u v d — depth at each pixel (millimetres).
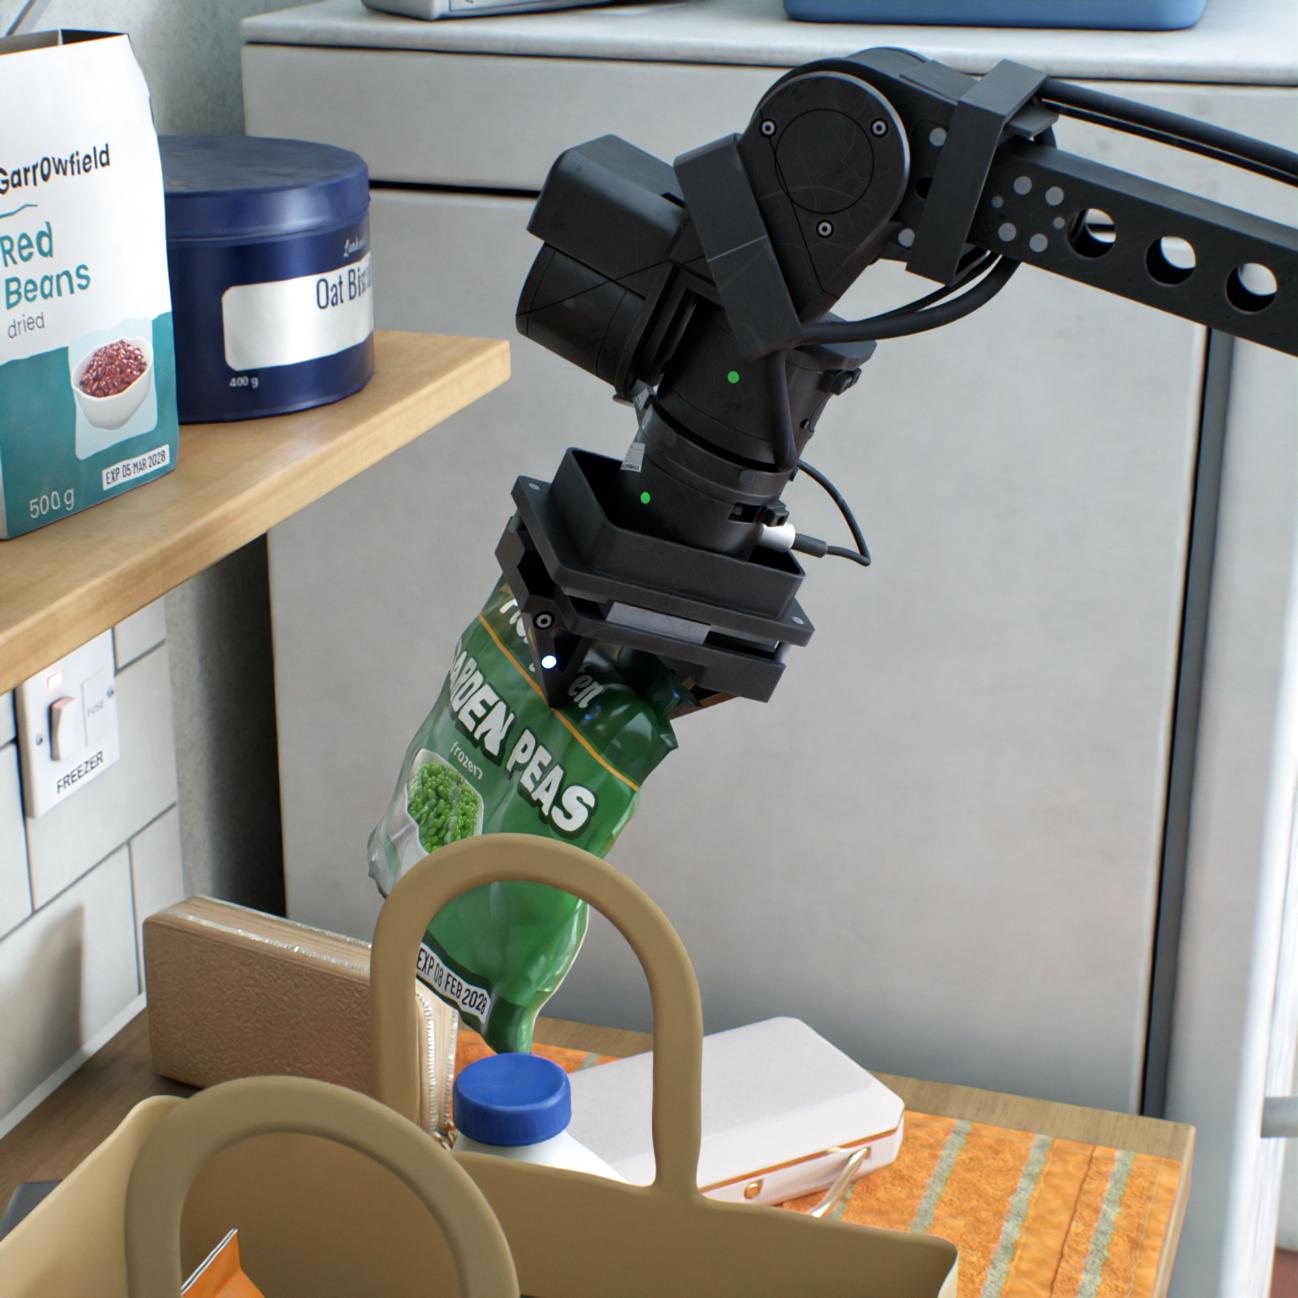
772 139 806
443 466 1362
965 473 1269
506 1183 801
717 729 1363
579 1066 1349
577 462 915
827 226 809
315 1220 831
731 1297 788
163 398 991
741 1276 784
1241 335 800
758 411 857
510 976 922
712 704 930
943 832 1341
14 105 884
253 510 984
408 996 788
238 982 1281
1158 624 1264
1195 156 1182
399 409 1113
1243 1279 1389
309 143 1172
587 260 859
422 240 1320
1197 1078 1343
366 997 1238
